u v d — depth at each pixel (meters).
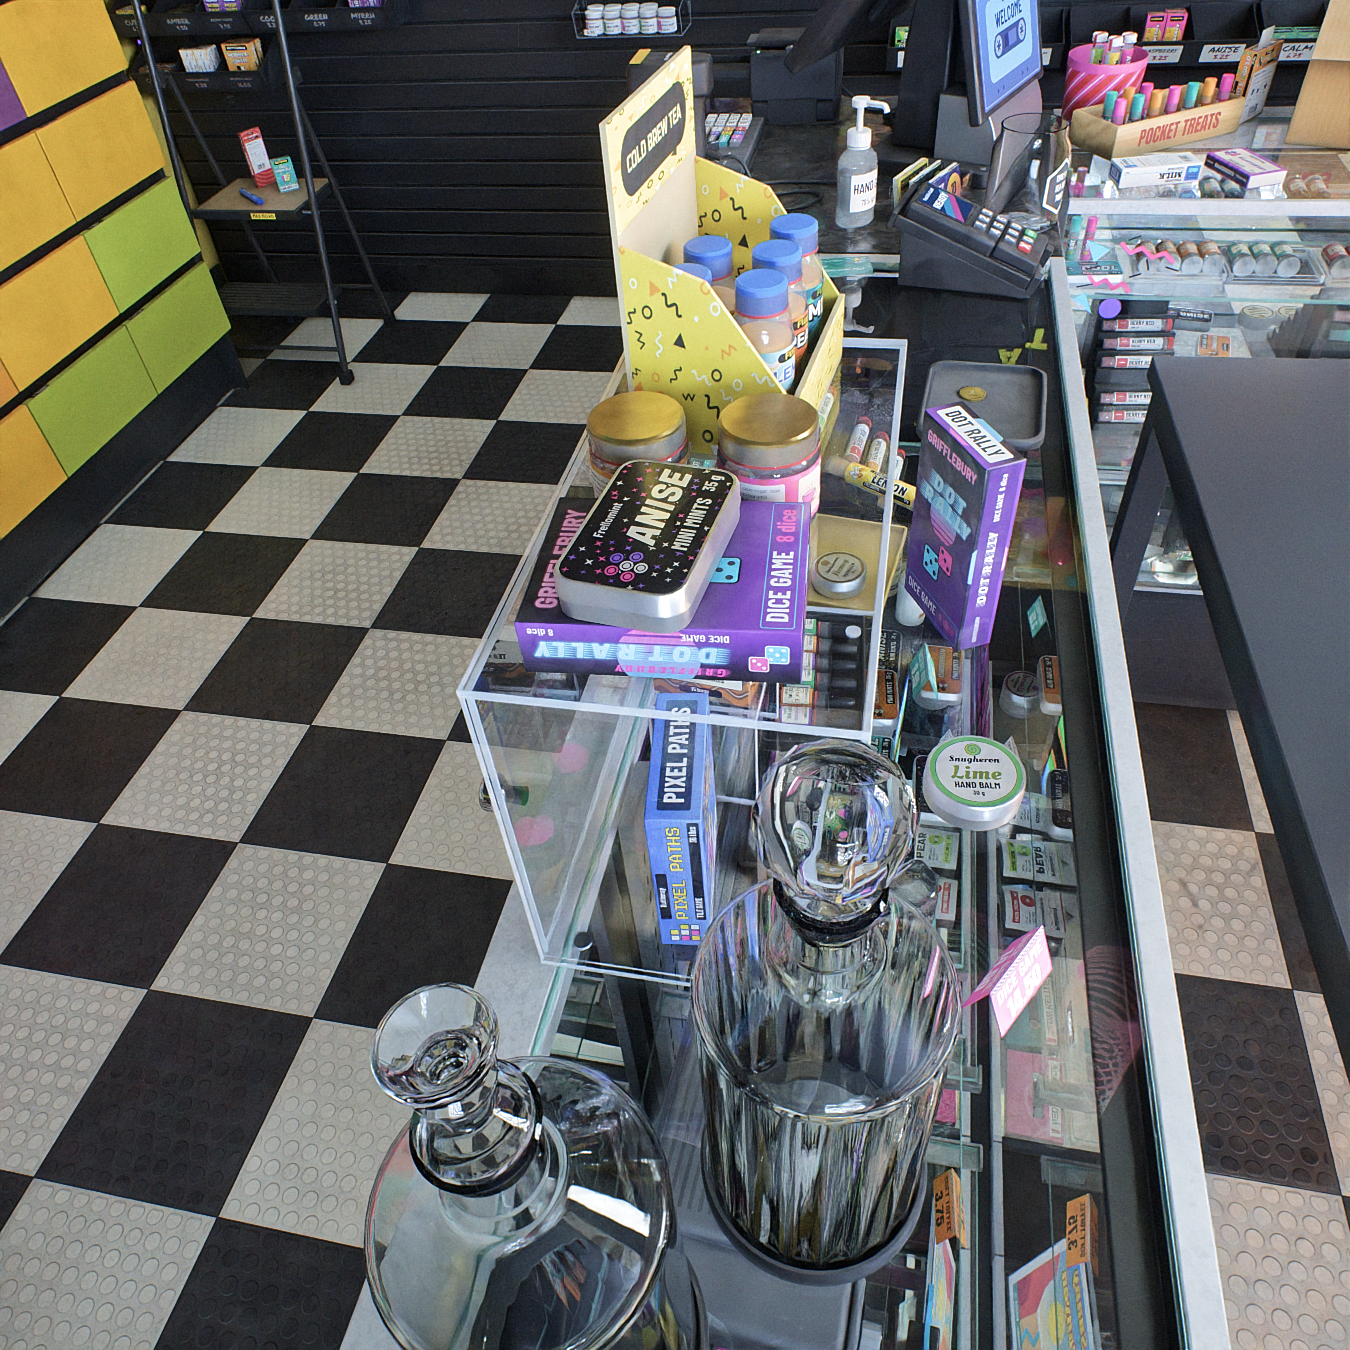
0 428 2.284
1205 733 1.929
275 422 3.009
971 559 0.716
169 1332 1.327
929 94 1.451
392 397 3.070
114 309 2.580
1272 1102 1.441
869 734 0.413
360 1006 1.641
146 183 2.706
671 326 0.514
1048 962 0.583
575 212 3.294
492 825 1.885
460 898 1.776
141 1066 1.593
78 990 1.696
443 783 1.966
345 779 1.990
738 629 0.418
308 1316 1.330
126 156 2.572
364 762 2.019
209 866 1.861
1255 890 1.683
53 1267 1.393
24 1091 1.576
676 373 0.532
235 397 3.136
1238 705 0.953
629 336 0.525
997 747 0.678
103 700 2.198
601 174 3.191
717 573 0.445
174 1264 1.385
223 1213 1.428
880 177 1.499
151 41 3.171
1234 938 1.624
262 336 3.430
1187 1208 0.495
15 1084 1.585
